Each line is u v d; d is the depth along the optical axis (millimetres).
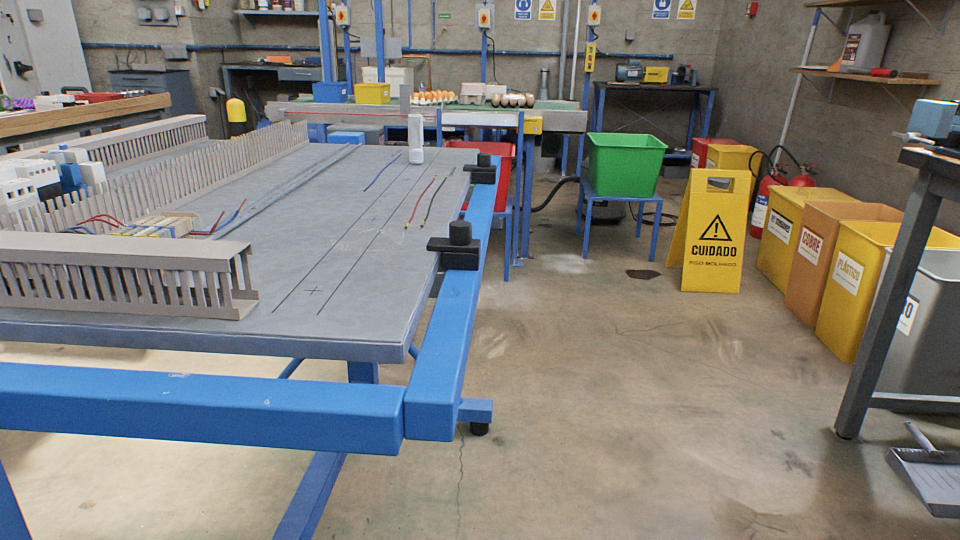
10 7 3877
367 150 1246
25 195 659
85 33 4581
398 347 468
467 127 2886
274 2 4988
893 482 1572
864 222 2195
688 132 5234
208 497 1469
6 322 489
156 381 445
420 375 460
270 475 1547
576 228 3509
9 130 2047
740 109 4427
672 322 2446
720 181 3891
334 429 420
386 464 1596
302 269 605
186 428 431
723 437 1737
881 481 1575
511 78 5271
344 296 544
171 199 789
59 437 1673
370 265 619
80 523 1383
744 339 2318
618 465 1612
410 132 1091
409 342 498
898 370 1843
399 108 2874
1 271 538
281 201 850
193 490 1491
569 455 1647
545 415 1820
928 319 1726
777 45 3837
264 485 1512
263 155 1068
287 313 509
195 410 423
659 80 4890
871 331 1610
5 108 2369
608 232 3584
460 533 1379
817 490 1537
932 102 1314
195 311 494
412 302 535
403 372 2037
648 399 1914
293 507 1216
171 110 4342
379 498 1478
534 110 2828
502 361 2120
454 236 659
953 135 1331
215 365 2054
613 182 2987
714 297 2697
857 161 2871
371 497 1481
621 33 5050
